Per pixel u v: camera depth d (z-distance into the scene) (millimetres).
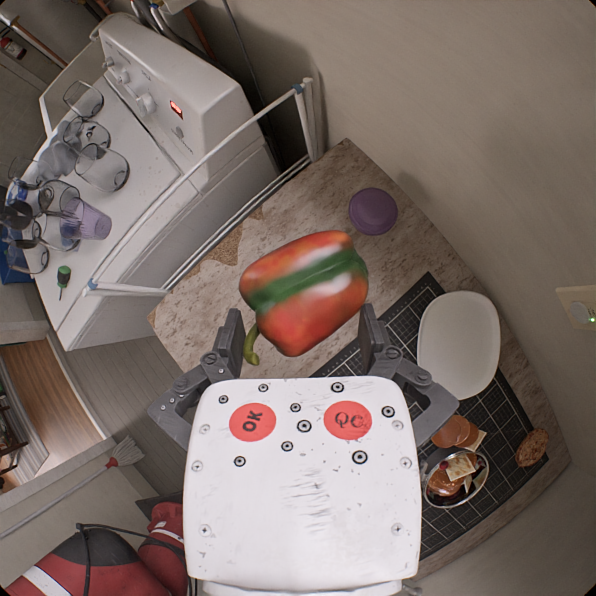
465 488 385
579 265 197
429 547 441
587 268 186
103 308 547
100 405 1537
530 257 278
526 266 297
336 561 61
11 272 1322
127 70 431
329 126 514
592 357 232
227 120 379
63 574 129
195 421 114
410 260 474
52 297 535
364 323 176
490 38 116
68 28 648
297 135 711
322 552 64
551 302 281
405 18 161
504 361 445
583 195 145
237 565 60
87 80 823
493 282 409
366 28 210
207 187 500
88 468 1178
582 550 164
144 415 1487
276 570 59
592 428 275
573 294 223
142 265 546
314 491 83
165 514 520
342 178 492
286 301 172
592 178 125
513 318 412
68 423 1589
